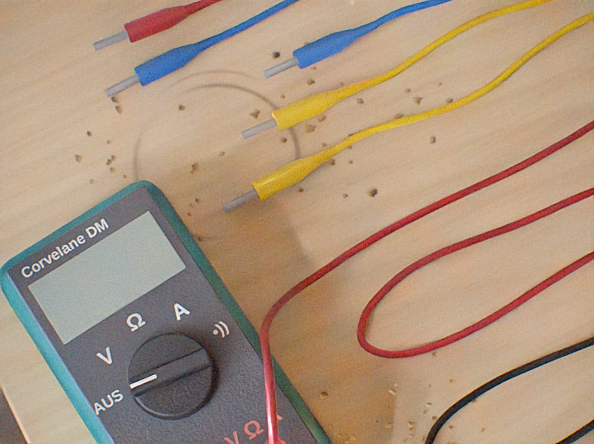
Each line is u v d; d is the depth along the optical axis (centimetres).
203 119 67.3
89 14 68.9
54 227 65.8
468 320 64.5
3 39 68.6
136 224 62.4
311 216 65.9
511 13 68.9
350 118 67.3
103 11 69.0
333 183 66.4
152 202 62.8
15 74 68.0
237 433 59.8
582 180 66.4
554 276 64.7
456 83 67.8
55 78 68.0
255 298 64.8
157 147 66.9
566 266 65.2
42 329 61.2
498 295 64.8
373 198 66.2
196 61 68.2
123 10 69.0
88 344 60.9
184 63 67.5
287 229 65.7
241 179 66.5
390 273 65.1
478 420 63.1
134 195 62.9
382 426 63.1
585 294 64.8
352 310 64.6
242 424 59.9
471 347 64.1
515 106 67.5
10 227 65.8
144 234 62.3
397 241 65.6
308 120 67.3
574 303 64.7
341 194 66.2
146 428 59.9
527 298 64.4
